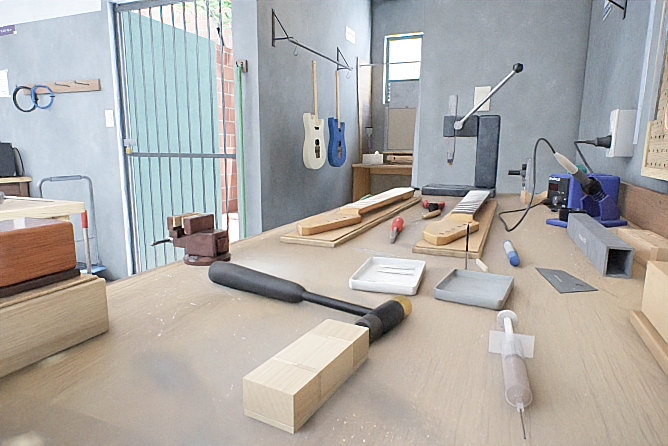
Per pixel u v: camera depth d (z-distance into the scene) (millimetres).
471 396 271
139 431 234
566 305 431
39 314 307
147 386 279
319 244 679
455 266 571
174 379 287
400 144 4399
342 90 3924
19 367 296
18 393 269
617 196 1006
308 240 686
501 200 1323
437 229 692
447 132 1430
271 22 2741
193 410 254
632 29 1135
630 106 1094
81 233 3393
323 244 676
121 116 3094
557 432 237
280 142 2957
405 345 340
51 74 3242
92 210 3151
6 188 3395
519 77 2021
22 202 1548
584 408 259
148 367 303
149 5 2848
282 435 232
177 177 3665
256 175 2674
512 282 473
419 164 2269
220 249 573
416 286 458
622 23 1257
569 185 1002
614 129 1043
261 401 241
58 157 3357
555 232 815
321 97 3518
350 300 440
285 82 2960
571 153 1987
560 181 1031
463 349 334
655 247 563
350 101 4131
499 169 2119
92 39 3026
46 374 292
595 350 335
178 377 289
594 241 586
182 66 3623
